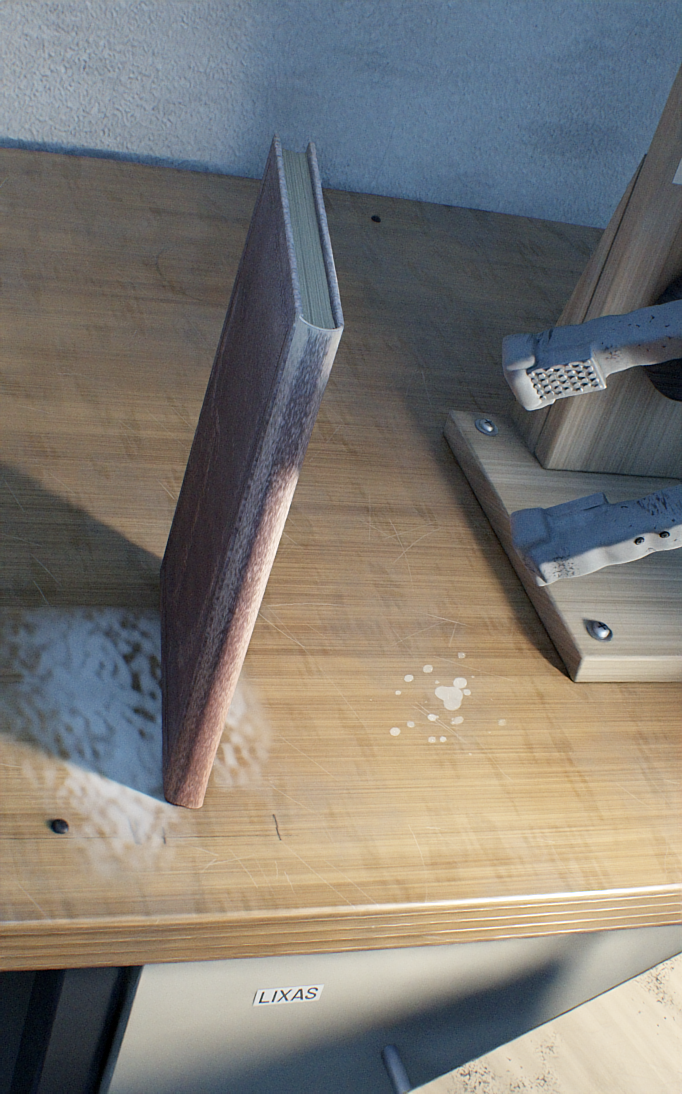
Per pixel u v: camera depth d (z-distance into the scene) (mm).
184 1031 834
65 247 1130
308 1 1250
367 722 865
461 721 889
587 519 666
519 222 1387
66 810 757
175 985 809
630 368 1038
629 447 1078
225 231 1216
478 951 873
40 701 803
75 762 781
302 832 793
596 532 662
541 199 1429
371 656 906
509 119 1370
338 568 955
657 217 973
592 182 1435
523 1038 746
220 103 1279
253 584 712
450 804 838
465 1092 713
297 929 761
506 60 1335
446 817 831
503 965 889
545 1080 731
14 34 1190
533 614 980
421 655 920
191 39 1238
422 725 877
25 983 1004
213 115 1283
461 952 869
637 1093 741
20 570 869
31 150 1250
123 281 1119
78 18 1199
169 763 777
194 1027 835
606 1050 755
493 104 1357
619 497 1072
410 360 1157
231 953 757
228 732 828
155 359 1059
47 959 719
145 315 1095
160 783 788
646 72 1384
